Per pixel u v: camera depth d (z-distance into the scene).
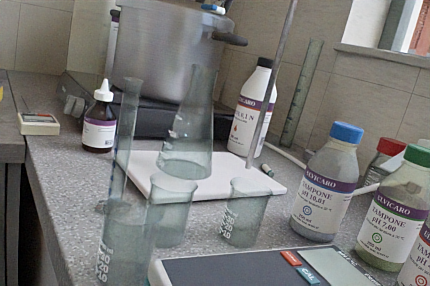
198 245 0.334
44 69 1.009
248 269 0.259
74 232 0.309
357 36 0.798
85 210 0.349
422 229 0.306
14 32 0.929
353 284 0.268
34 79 0.898
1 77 0.837
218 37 0.614
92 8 0.830
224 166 0.534
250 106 0.624
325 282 0.265
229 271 0.251
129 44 0.634
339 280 0.269
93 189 0.395
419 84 0.632
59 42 1.004
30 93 0.749
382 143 0.589
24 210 0.836
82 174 0.426
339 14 0.778
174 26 0.605
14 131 0.511
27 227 0.787
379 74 0.699
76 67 0.886
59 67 1.030
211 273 0.244
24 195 0.835
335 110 0.786
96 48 0.846
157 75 0.631
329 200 0.377
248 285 0.241
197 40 0.627
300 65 0.872
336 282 0.266
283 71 0.920
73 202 0.358
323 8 0.815
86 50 0.860
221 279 0.240
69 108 0.576
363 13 0.780
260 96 0.616
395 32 0.812
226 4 0.632
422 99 0.627
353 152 0.747
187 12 0.590
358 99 0.739
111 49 0.866
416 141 0.637
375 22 0.815
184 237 0.342
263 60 0.615
